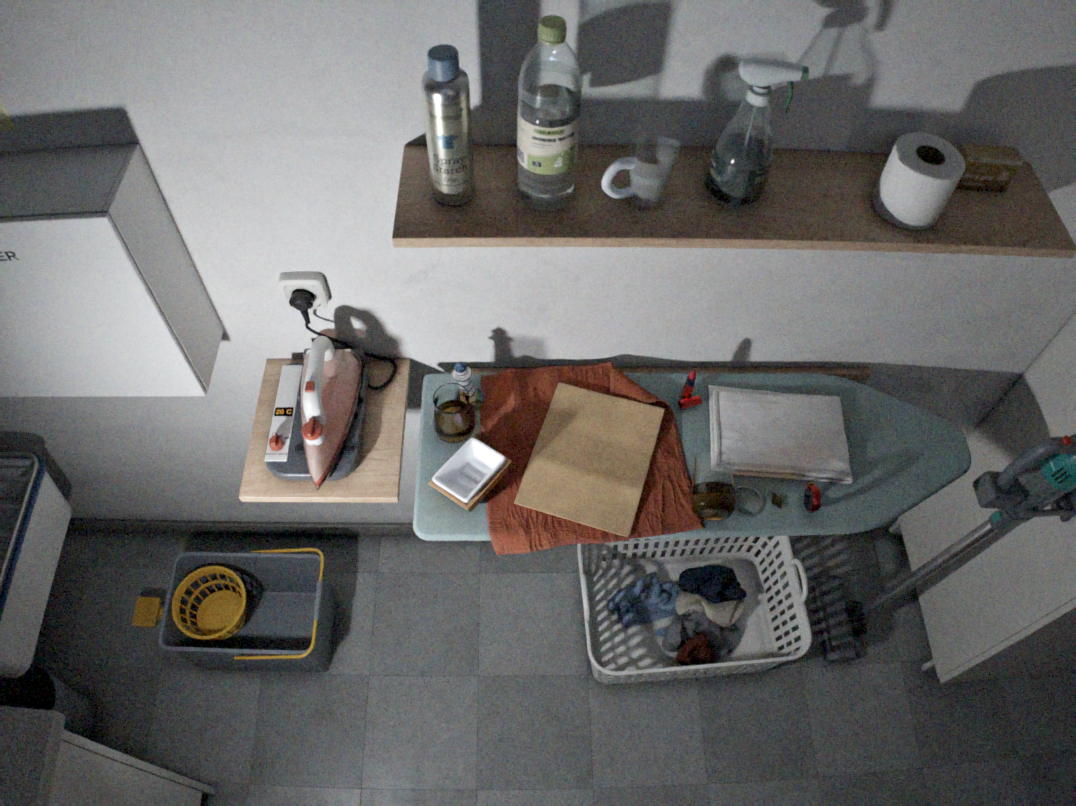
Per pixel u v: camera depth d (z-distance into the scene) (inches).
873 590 88.61
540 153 39.18
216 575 83.38
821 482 57.54
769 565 90.33
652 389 61.88
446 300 57.50
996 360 64.71
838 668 83.56
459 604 87.29
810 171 44.89
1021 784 76.03
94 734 77.73
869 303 58.30
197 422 71.11
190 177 47.03
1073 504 58.38
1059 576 60.56
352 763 77.49
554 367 62.83
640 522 55.59
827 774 77.29
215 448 75.17
